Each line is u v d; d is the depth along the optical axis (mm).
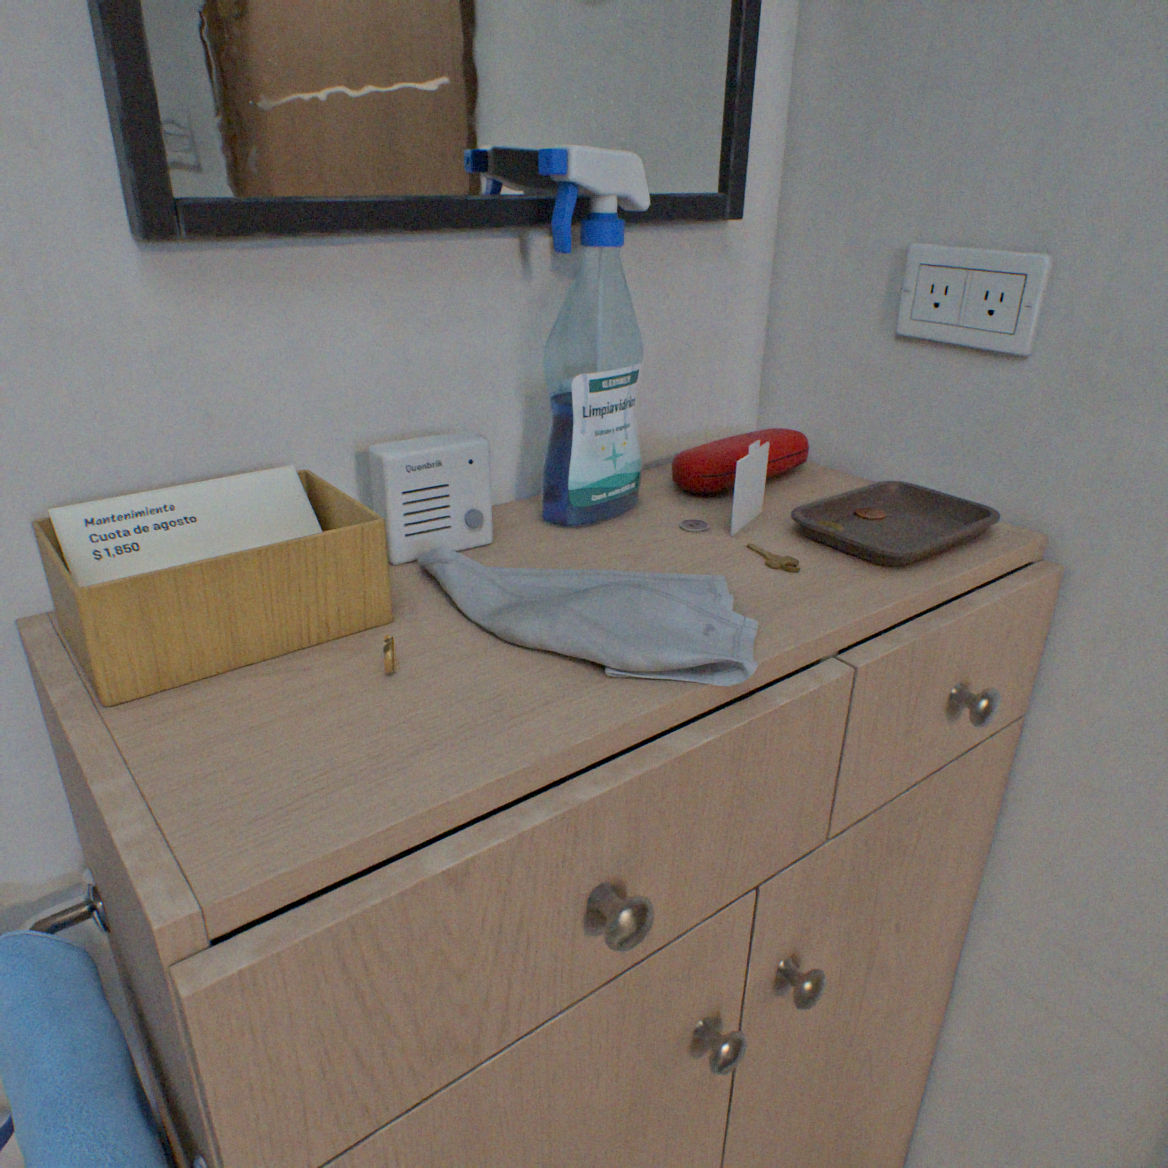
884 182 758
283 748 445
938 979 882
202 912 352
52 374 532
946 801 732
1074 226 651
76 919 603
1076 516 702
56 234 509
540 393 755
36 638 542
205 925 355
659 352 821
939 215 727
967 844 798
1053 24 628
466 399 713
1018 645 711
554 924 463
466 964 431
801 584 628
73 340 533
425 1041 432
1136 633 689
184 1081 416
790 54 793
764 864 579
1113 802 738
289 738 452
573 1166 564
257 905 366
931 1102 989
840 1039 774
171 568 469
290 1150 401
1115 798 735
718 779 510
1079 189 642
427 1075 442
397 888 387
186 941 351
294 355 616
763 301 881
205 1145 414
